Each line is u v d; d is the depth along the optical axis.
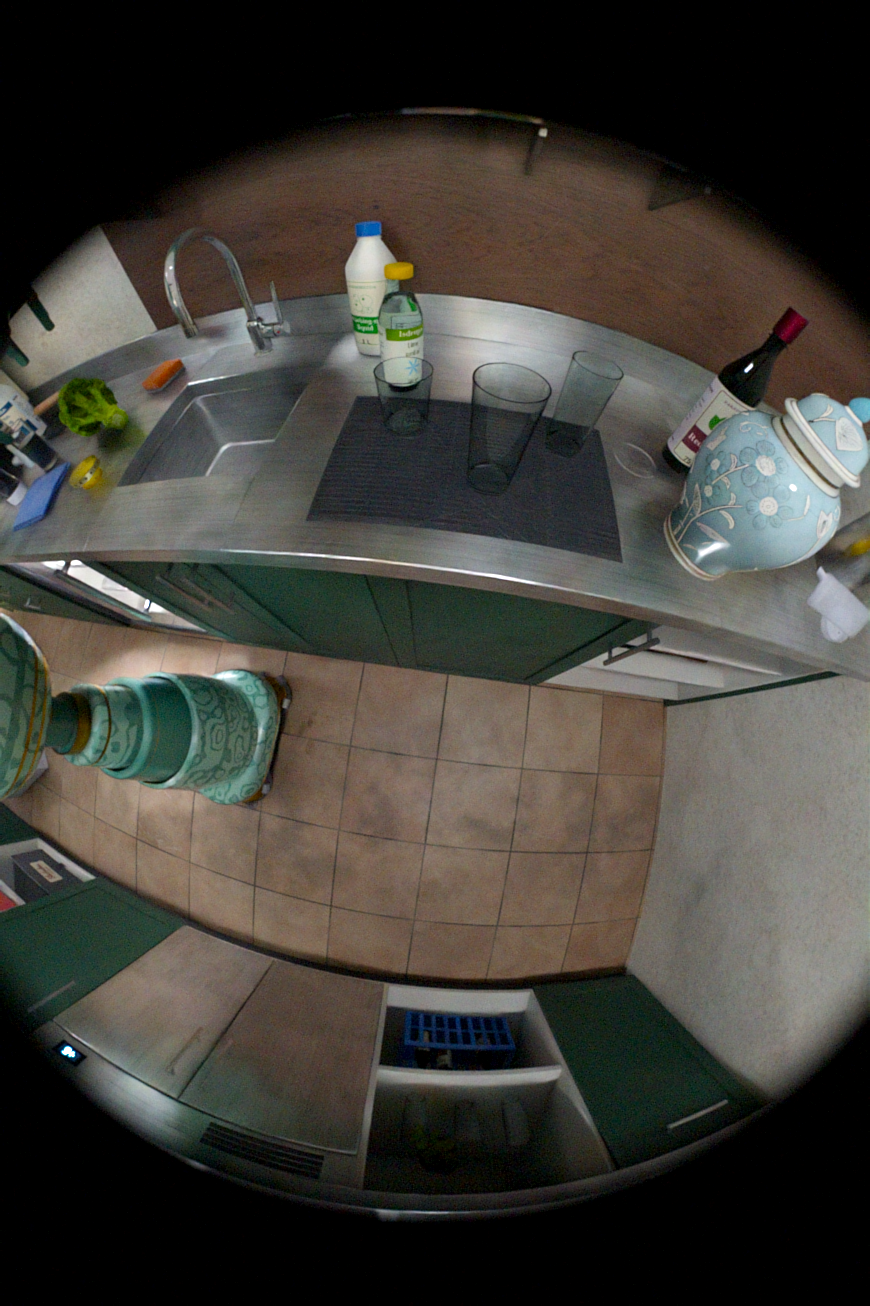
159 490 0.382
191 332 0.282
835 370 0.247
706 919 0.728
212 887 1.014
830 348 0.217
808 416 0.148
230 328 0.441
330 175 0.175
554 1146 0.329
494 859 1.105
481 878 1.087
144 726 0.531
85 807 1.027
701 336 0.348
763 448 0.194
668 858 1.022
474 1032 0.755
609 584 0.369
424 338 0.485
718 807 0.853
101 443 0.416
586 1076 0.452
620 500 0.401
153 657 1.213
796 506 0.191
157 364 0.483
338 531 0.369
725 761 0.872
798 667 0.608
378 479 0.384
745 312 0.260
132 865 0.994
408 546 0.367
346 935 1.010
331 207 0.230
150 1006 0.445
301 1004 0.677
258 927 0.990
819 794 0.497
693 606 0.370
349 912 1.035
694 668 0.913
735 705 0.872
